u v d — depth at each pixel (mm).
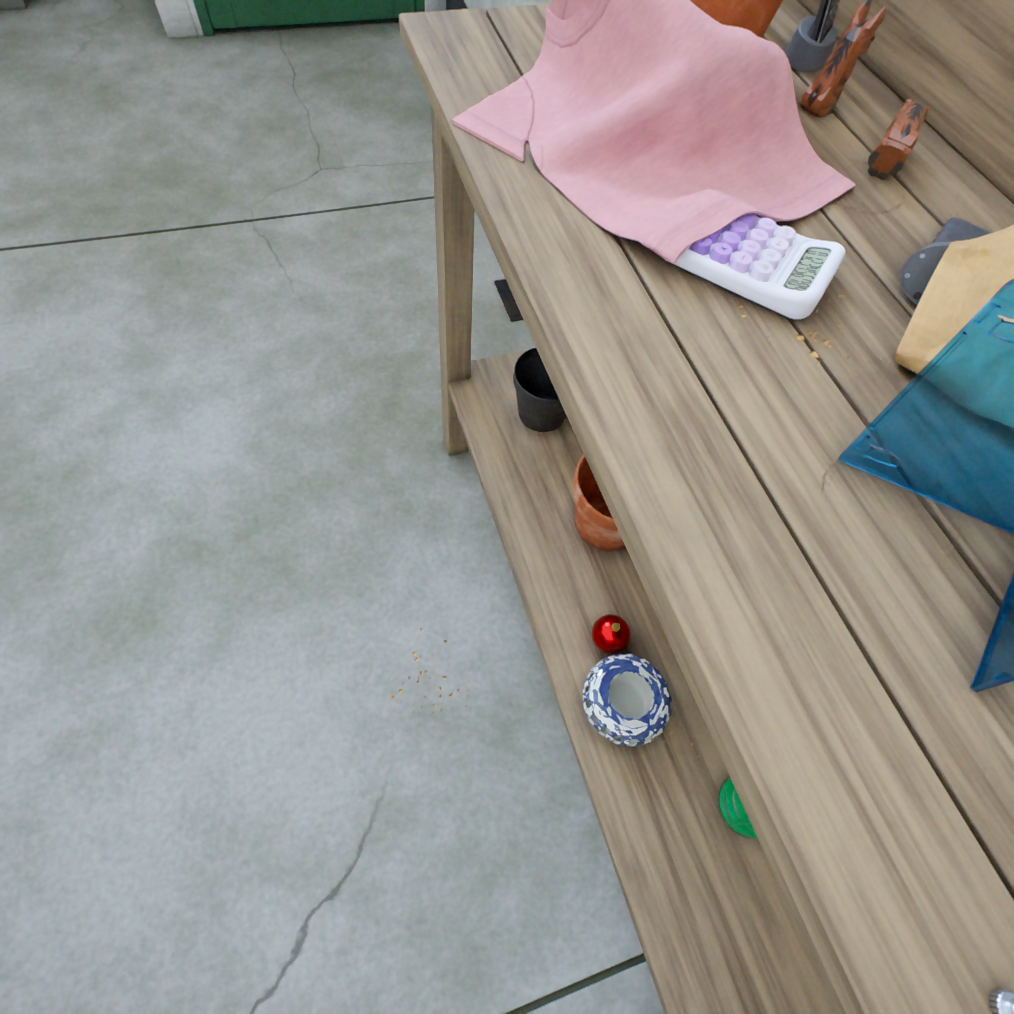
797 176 650
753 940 821
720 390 505
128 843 1047
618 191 616
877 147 637
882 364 531
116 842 1046
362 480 1421
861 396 512
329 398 1528
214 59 2215
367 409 1520
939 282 522
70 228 1750
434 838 1080
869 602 421
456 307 1082
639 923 820
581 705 950
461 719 1179
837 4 746
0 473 1364
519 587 1040
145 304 1634
